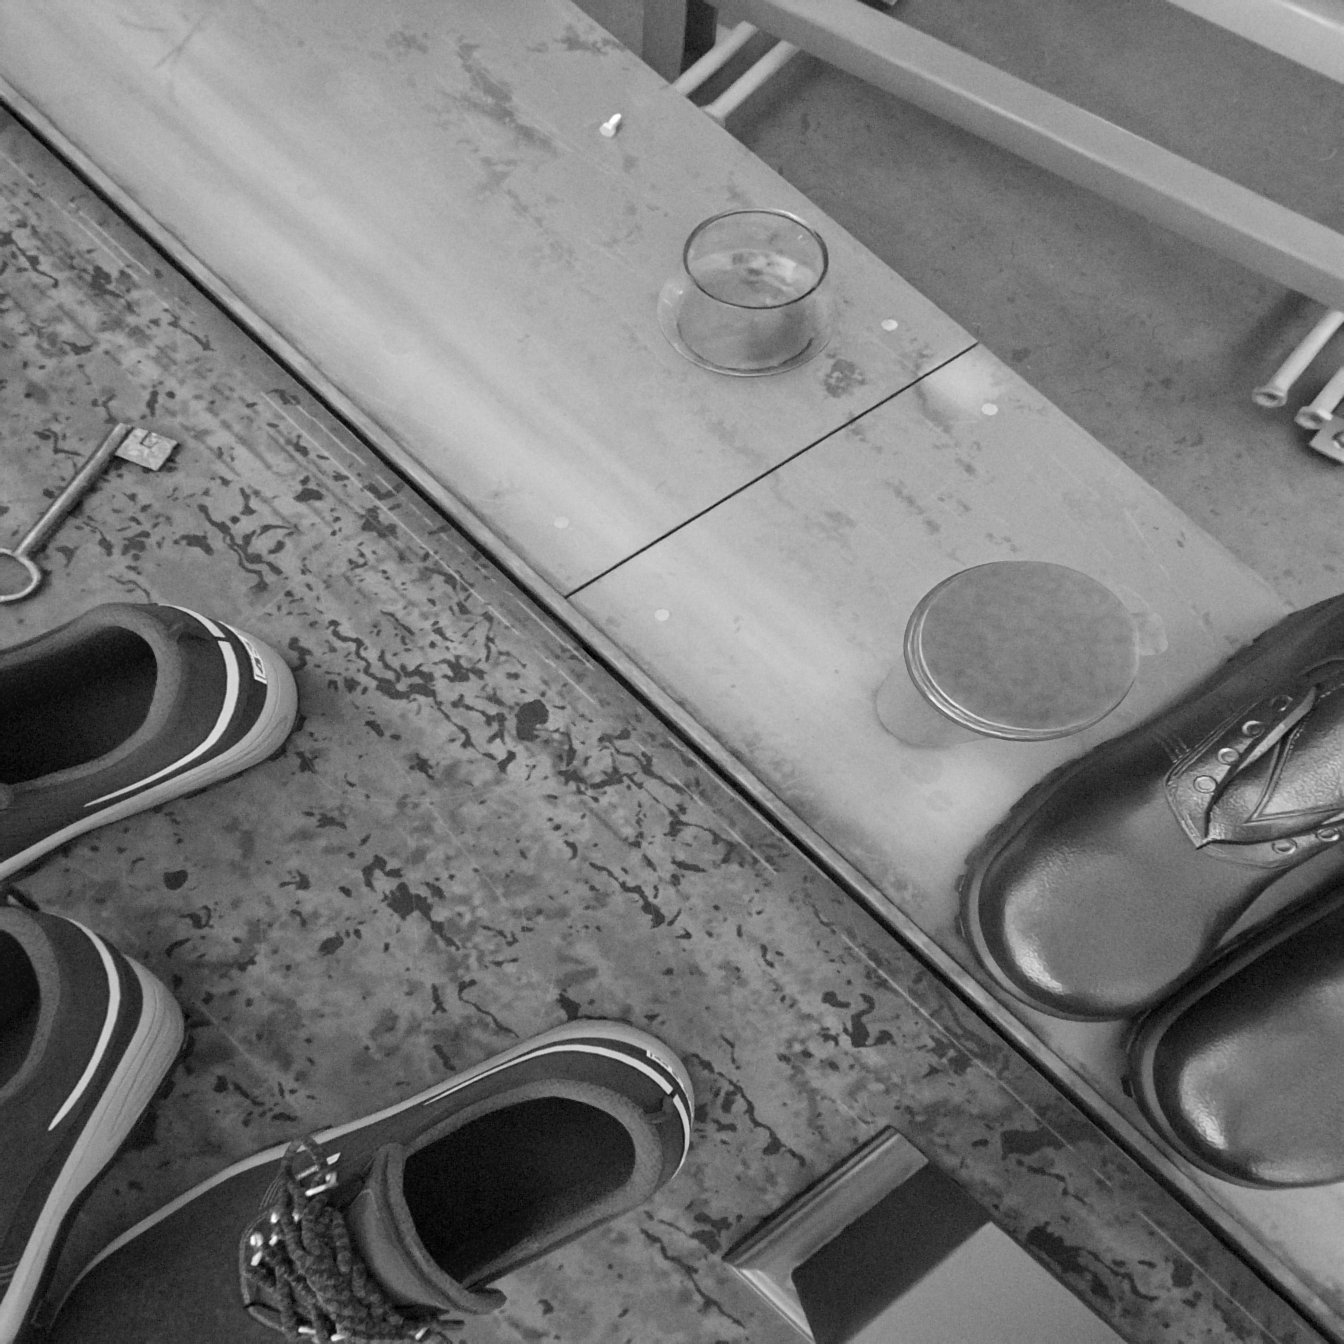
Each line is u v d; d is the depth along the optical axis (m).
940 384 0.648
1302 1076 0.498
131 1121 0.495
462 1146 0.525
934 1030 0.570
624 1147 0.526
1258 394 1.403
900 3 1.591
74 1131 0.461
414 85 0.679
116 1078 0.482
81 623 0.491
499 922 0.575
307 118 0.672
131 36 0.680
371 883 0.577
